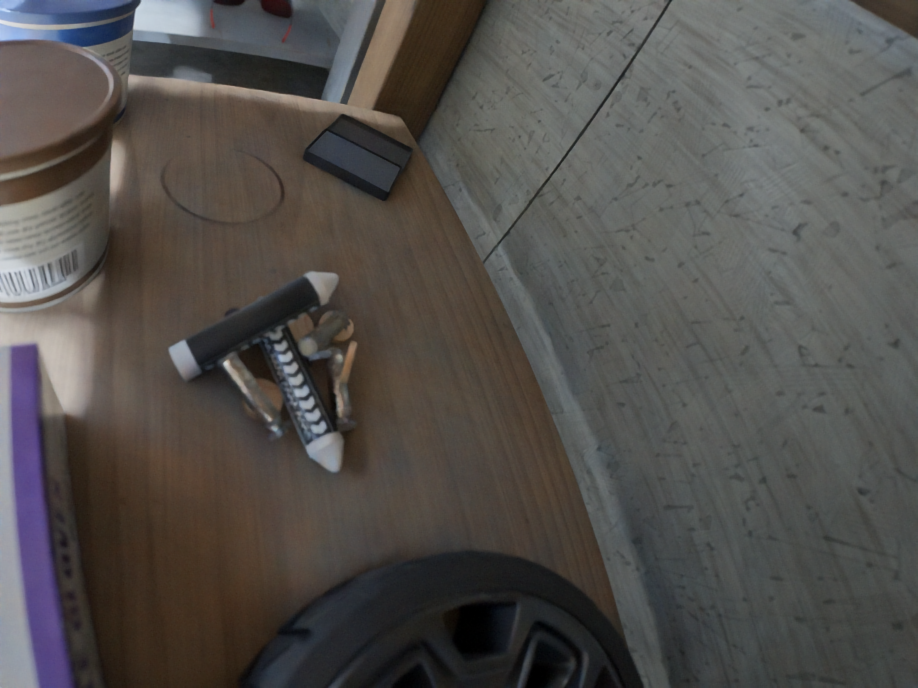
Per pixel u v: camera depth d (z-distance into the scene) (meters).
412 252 0.385
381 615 0.153
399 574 0.167
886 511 0.099
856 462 0.120
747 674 0.142
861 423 0.121
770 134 0.175
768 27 0.163
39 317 0.265
